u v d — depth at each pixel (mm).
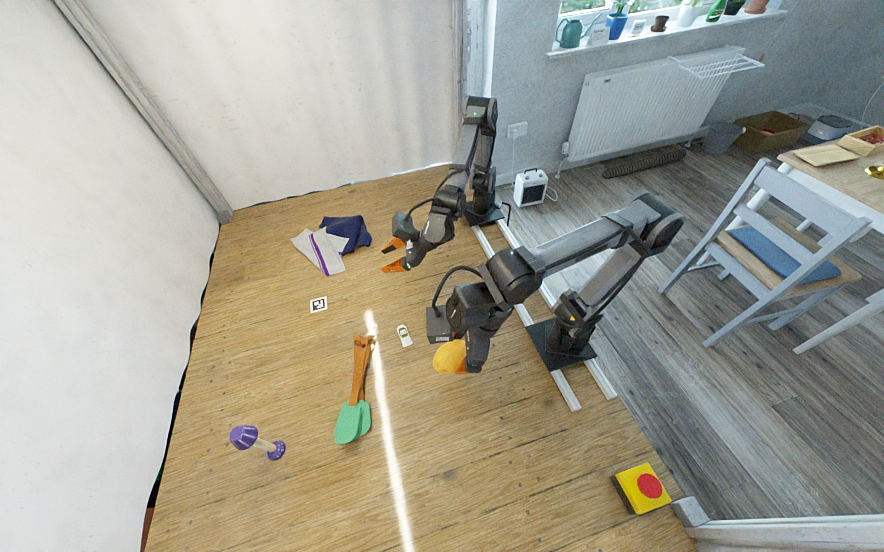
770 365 1557
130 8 852
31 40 698
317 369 864
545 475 676
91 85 827
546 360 810
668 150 2795
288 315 984
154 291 863
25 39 686
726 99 2670
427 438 737
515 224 2319
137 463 683
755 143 2635
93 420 618
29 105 654
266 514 665
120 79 915
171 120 1058
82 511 567
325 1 949
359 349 880
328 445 741
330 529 642
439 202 792
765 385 1499
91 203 743
